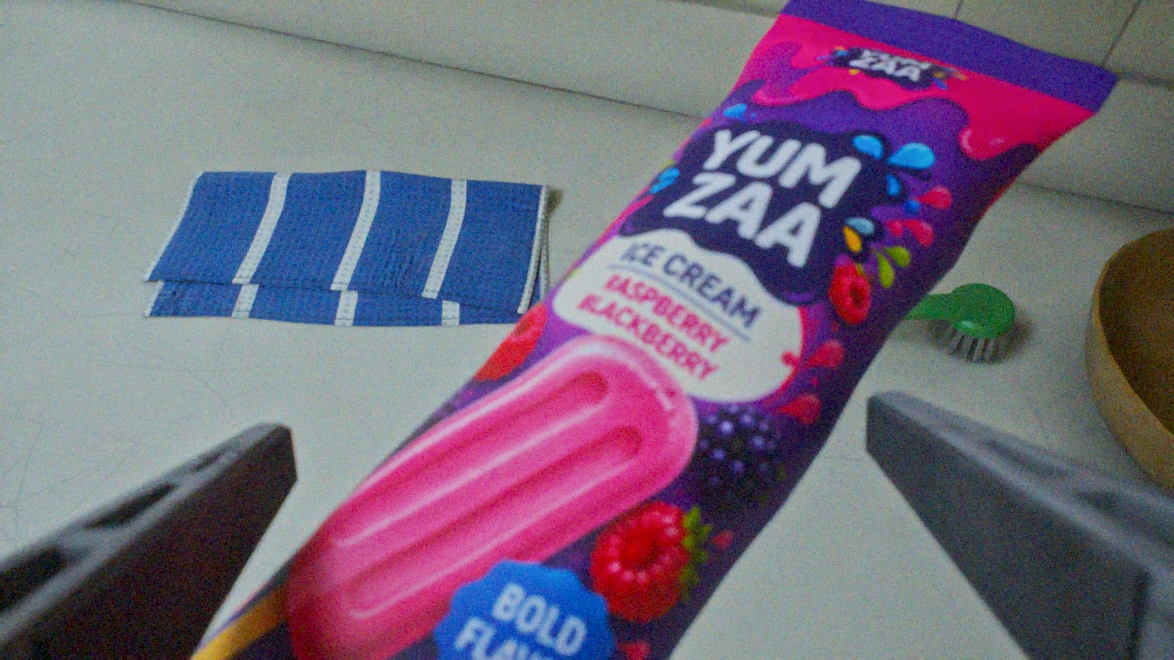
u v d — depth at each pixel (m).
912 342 0.539
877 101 0.124
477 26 0.690
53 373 0.500
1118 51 0.567
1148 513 0.069
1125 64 0.572
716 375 0.099
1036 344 0.542
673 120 0.691
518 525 0.090
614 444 0.095
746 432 0.096
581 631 0.085
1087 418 0.504
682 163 0.122
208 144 0.649
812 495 0.463
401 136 0.664
